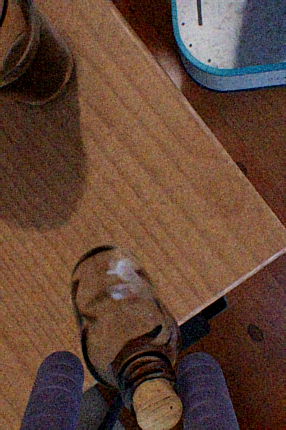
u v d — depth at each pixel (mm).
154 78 387
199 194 386
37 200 411
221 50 1013
